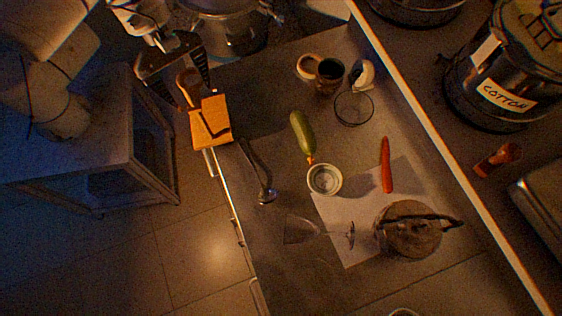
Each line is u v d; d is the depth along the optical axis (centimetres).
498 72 41.0
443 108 51.5
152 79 70.1
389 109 98.0
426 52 55.4
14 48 59.7
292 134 95.2
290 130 95.7
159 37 60.0
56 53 99.2
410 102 53.6
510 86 40.9
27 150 114.8
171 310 156.6
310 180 88.5
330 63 96.9
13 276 162.4
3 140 116.2
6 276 162.4
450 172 85.7
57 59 99.5
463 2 53.5
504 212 45.4
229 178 90.4
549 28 37.8
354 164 91.7
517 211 45.2
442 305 78.4
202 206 174.8
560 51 37.0
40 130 111.1
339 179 88.3
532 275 42.4
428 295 79.2
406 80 53.4
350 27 109.1
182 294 159.0
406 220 69.6
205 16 106.9
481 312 77.8
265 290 79.8
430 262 82.0
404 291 79.6
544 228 41.7
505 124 46.7
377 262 82.1
